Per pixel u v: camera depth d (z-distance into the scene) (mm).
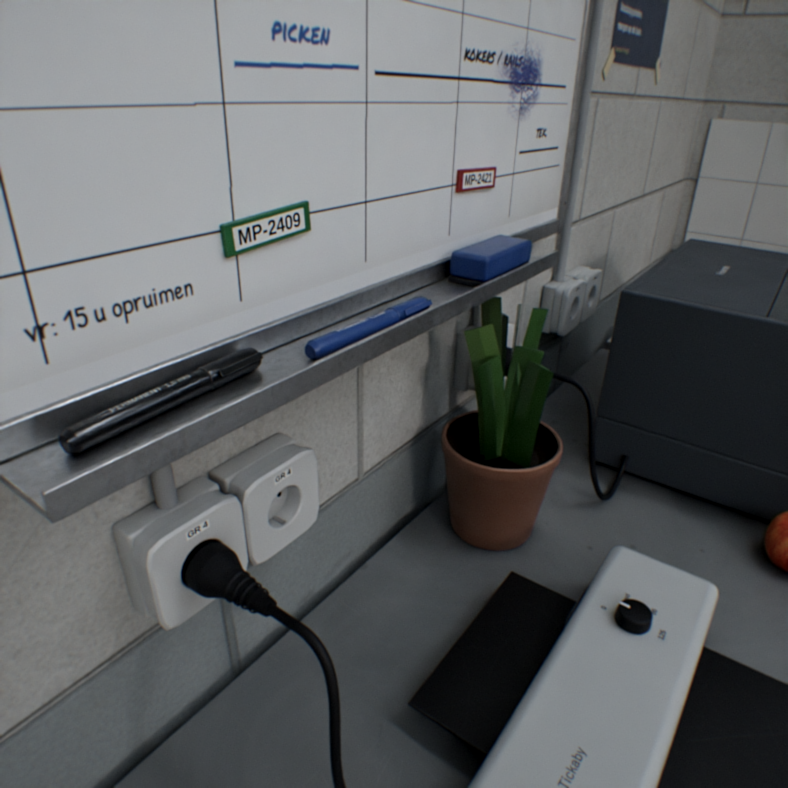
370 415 651
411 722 519
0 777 395
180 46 321
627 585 570
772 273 867
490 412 673
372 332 461
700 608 545
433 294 572
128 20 294
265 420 516
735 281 821
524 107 665
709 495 794
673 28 1152
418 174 537
